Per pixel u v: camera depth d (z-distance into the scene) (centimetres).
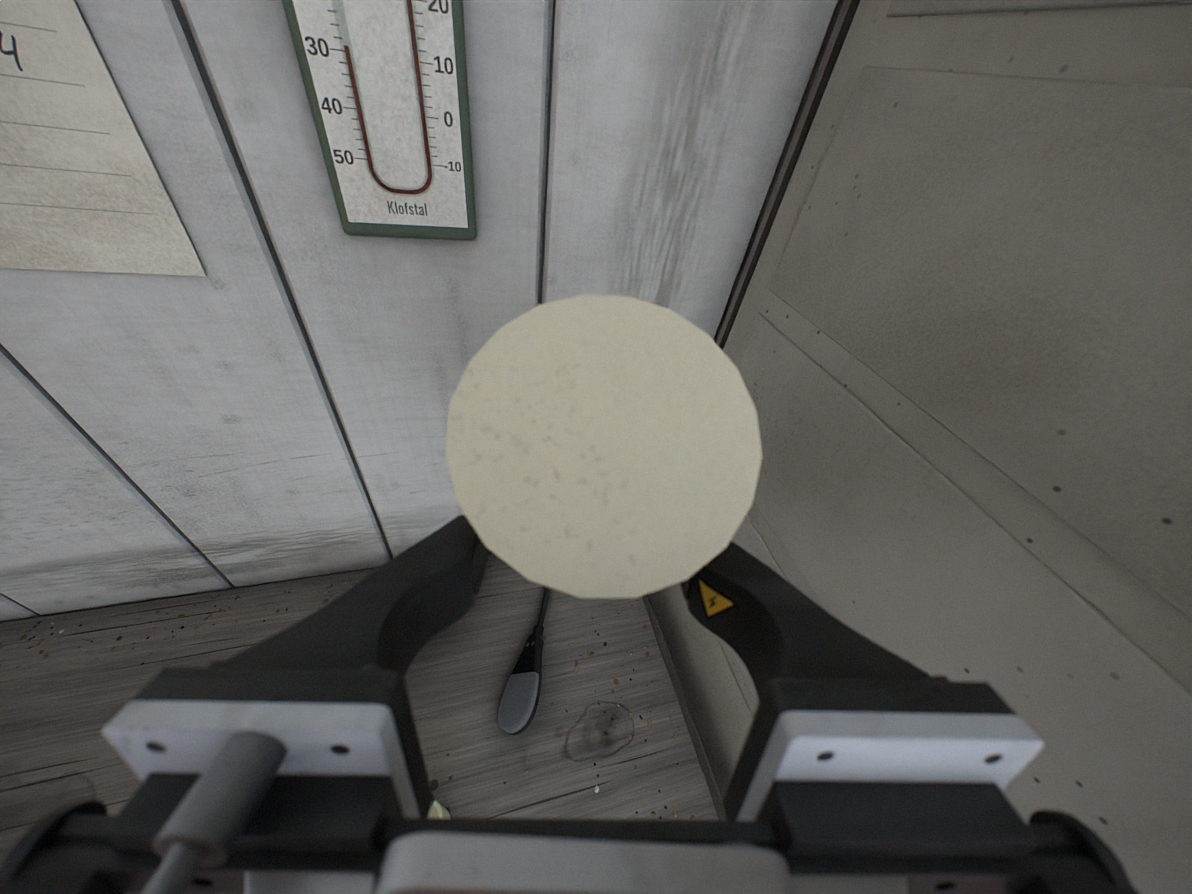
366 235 26.9
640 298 36.5
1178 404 14.1
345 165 24.1
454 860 5.0
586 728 43.8
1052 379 17.2
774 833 6.9
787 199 30.6
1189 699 14.4
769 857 5.5
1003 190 18.2
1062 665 17.6
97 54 20.0
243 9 20.3
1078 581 17.1
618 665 48.8
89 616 46.0
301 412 36.2
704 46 25.6
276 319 30.5
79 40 19.6
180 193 24.4
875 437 25.0
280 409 35.5
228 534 44.1
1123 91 14.7
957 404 20.6
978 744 6.7
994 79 18.2
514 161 27.3
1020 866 6.7
